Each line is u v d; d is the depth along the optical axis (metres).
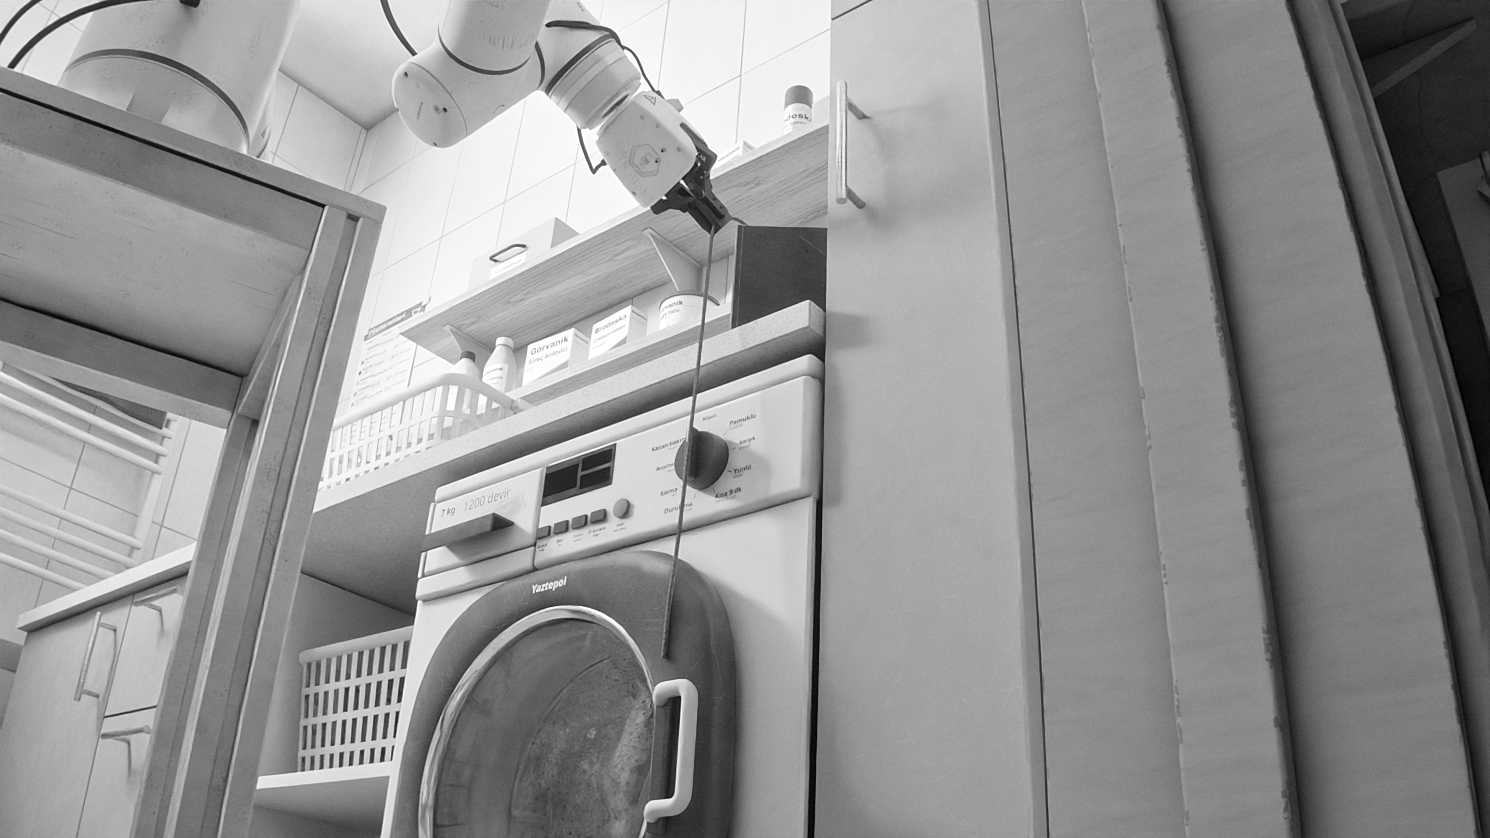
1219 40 0.424
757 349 1.247
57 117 0.683
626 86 1.301
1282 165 0.386
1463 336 0.779
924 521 1.044
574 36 1.276
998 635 0.951
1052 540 0.385
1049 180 0.449
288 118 3.503
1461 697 0.291
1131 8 0.442
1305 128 0.386
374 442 1.878
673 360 1.313
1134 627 0.354
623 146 1.324
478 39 1.137
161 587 1.984
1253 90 0.405
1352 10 0.740
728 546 1.169
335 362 0.727
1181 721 0.321
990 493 1.013
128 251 0.820
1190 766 0.314
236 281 0.850
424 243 3.152
